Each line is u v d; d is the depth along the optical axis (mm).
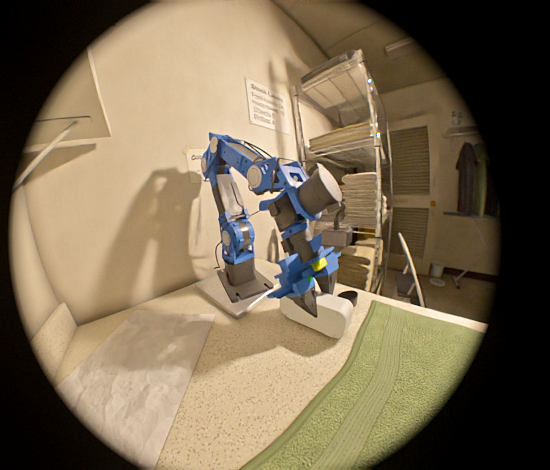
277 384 188
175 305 407
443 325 185
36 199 222
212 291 443
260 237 745
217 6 414
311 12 675
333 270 282
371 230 1827
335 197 210
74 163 275
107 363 206
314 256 259
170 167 456
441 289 1253
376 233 643
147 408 147
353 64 495
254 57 594
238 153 314
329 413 133
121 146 350
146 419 133
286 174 249
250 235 430
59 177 255
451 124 1075
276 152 760
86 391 146
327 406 142
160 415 141
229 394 179
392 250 1958
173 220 485
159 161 430
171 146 446
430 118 1150
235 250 422
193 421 140
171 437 118
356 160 1043
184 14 349
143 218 422
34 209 221
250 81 599
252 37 565
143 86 348
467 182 946
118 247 381
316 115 1001
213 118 524
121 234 384
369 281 800
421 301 734
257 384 191
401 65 1011
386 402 123
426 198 1443
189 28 379
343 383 165
